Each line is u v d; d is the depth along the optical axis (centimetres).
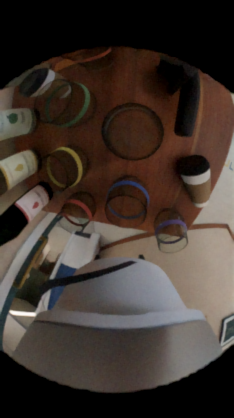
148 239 147.4
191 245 106.2
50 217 49.5
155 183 21.7
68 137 17.3
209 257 84.0
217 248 86.1
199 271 79.4
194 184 14.2
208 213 106.7
